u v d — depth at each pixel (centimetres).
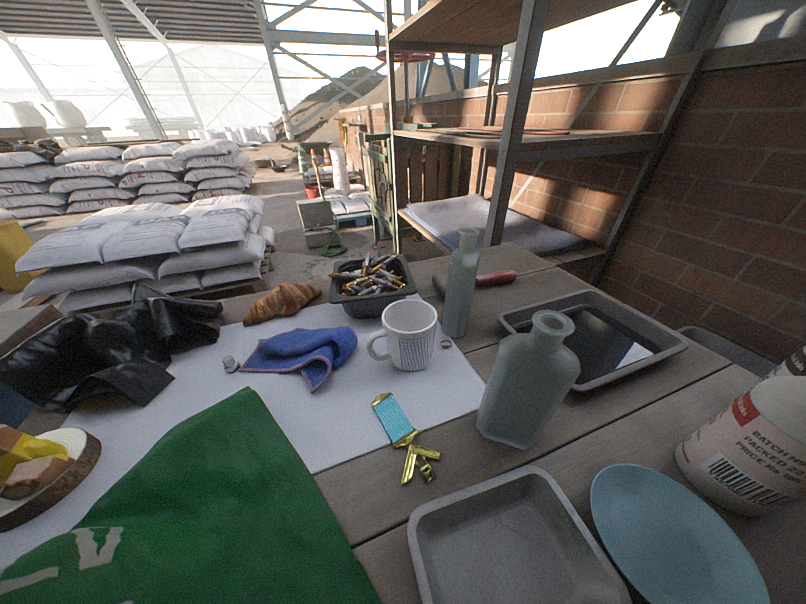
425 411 34.4
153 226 173.0
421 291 58.1
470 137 89.6
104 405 36.3
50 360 35.6
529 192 146.5
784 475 20.9
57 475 26.5
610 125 102.0
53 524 25.6
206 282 183.1
